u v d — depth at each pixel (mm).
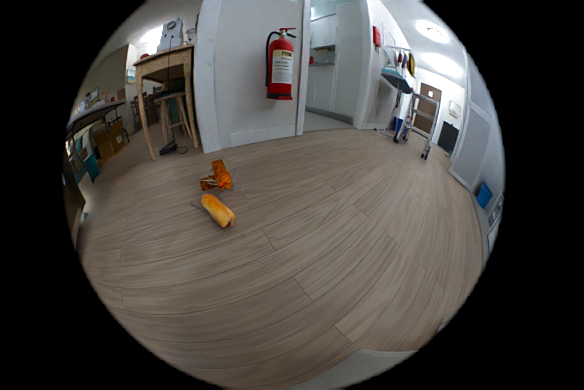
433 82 1787
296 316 181
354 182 589
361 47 1027
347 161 761
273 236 360
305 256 312
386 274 235
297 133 1071
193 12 837
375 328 113
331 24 1295
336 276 260
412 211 420
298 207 457
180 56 448
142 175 535
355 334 117
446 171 849
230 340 112
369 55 974
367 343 81
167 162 667
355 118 1541
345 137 1167
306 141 983
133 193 407
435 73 1500
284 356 90
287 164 691
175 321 103
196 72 483
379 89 1394
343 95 1627
